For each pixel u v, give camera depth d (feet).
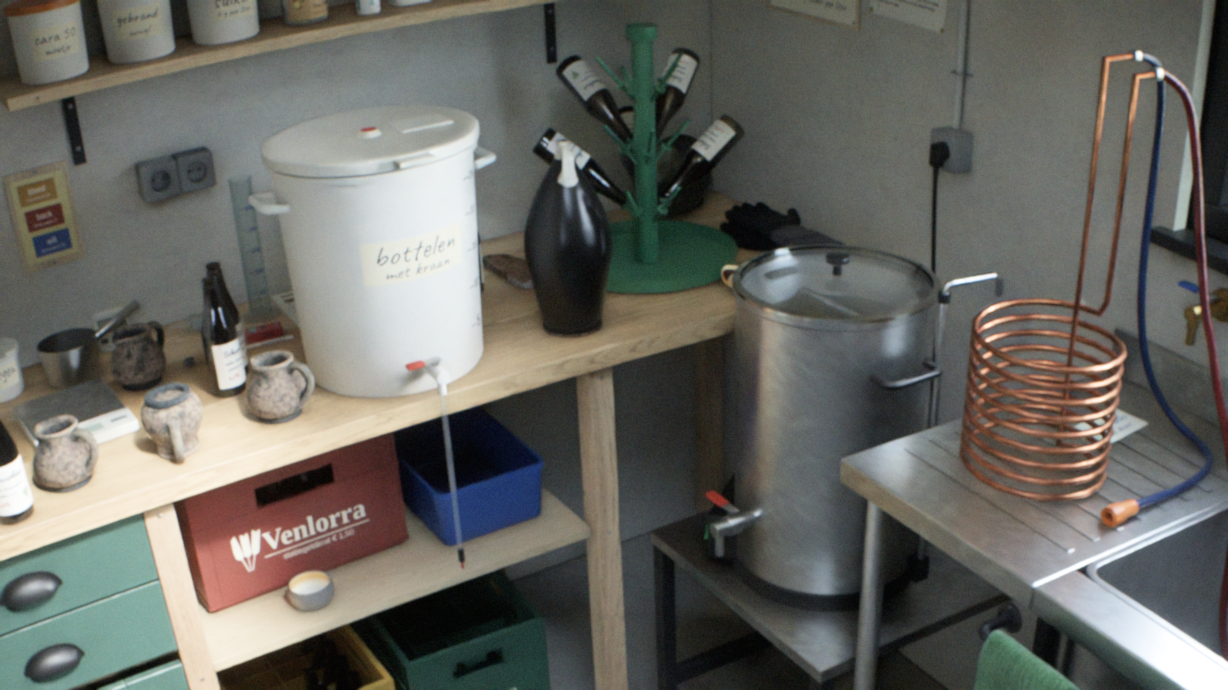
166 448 6.793
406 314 7.032
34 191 7.371
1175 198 6.561
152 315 8.228
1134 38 6.365
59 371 7.507
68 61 6.632
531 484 8.509
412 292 6.973
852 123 8.466
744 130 9.469
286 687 9.190
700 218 9.522
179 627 7.231
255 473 6.921
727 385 10.913
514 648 9.145
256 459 6.883
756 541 7.806
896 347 6.930
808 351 6.906
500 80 8.699
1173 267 6.748
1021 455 6.563
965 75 7.418
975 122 7.553
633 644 10.294
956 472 6.428
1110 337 6.109
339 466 7.910
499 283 8.591
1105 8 6.438
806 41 8.526
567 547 11.134
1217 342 6.685
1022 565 5.792
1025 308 7.795
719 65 9.422
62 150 7.360
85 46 6.757
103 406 7.216
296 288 7.114
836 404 7.053
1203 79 6.200
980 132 7.551
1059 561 5.815
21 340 7.814
